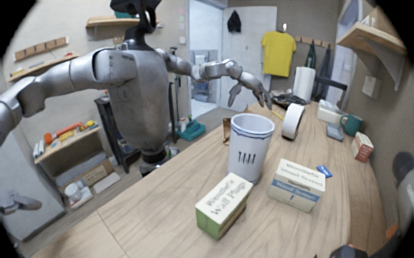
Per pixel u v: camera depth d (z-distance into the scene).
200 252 0.200
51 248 0.146
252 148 0.253
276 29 1.872
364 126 0.473
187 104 2.289
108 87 0.254
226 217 0.187
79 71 0.195
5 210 0.067
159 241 0.212
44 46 0.588
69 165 1.117
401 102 0.205
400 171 0.086
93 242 0.187
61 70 0.176
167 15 1.384
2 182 0.405
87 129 1.021
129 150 1.428
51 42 0.622
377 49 0.228
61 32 0.662
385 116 0.300
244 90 2.642
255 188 0.312
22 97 0.134
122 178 1.416
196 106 3.169
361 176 0.308
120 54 0.240
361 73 0.563
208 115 2.762
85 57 0.198
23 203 0.101
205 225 0.211
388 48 0.194
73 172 1.092
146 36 1.327
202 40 2.761
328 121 0.634
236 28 2.055
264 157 0.276
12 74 0.399
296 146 0.448
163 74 0.381
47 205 0.757
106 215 0.240
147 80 0.315
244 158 0.269
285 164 0.273
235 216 0.235
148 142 0.425
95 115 1.230
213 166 0.374
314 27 1.501
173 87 1.939
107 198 1.184
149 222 0.241
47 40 0.596
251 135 0.241
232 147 0.281
